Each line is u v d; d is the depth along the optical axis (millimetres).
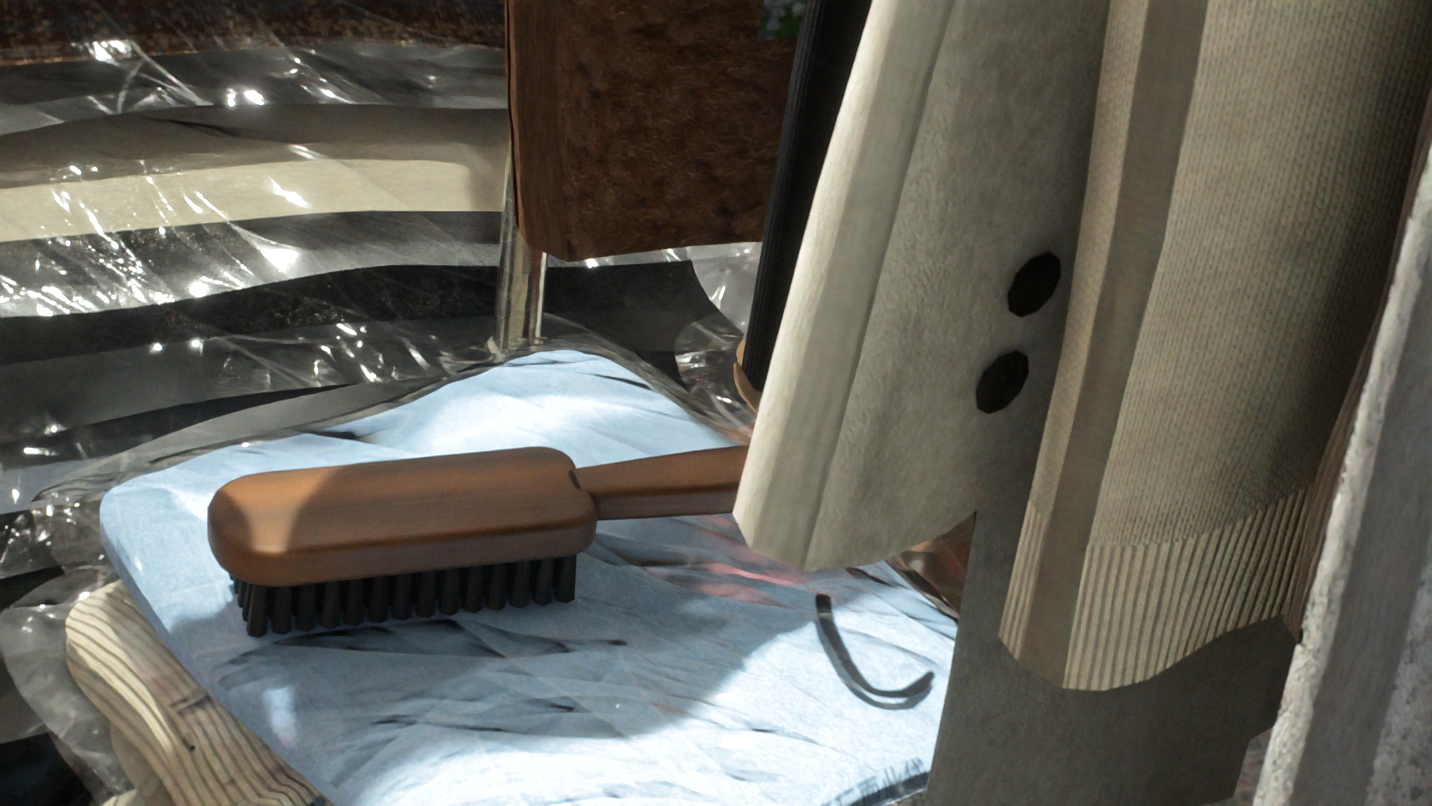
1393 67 498
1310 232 508
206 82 1247
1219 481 532
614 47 629
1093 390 513
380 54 1194
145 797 1018
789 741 913
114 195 1193
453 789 880
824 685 938
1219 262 499
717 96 644
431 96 1270
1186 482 527
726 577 975
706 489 955
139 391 1285
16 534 1303
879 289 520
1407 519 432
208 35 1177
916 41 502
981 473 552
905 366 528
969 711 630
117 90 1196
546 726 900
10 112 1125
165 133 1219
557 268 1319
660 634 951
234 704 924
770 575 978
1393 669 444
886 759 912
